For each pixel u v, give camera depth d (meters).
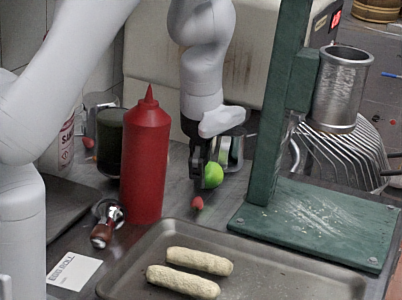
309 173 1.751
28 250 0.823
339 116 1.099
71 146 1.288
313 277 1.086
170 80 1.574
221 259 1.047
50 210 1.182
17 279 0.836
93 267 1.047
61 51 0.715
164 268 1.004
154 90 1.608
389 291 2.691
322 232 1.188
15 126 0.711
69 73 0.729
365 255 1.137
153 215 1.172
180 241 1.139
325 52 1.073
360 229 1.210
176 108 1.608
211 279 1.055
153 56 1.562
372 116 3.036
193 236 1.146
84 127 1.454
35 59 0.709
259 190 1.228
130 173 1.125
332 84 1.076
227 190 1.317
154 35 1.536
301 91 1.112
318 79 1.095
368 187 1.830
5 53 1.247
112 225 1.104
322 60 1.079
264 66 1.470
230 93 1.531
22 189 0.791
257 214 1.218
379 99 2.988
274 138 1.168
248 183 1.351
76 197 1.217
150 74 1.587
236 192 1.314
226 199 1.285
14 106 0.705
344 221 1.229
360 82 1.076
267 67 1.468
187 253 1.052
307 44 1.434
